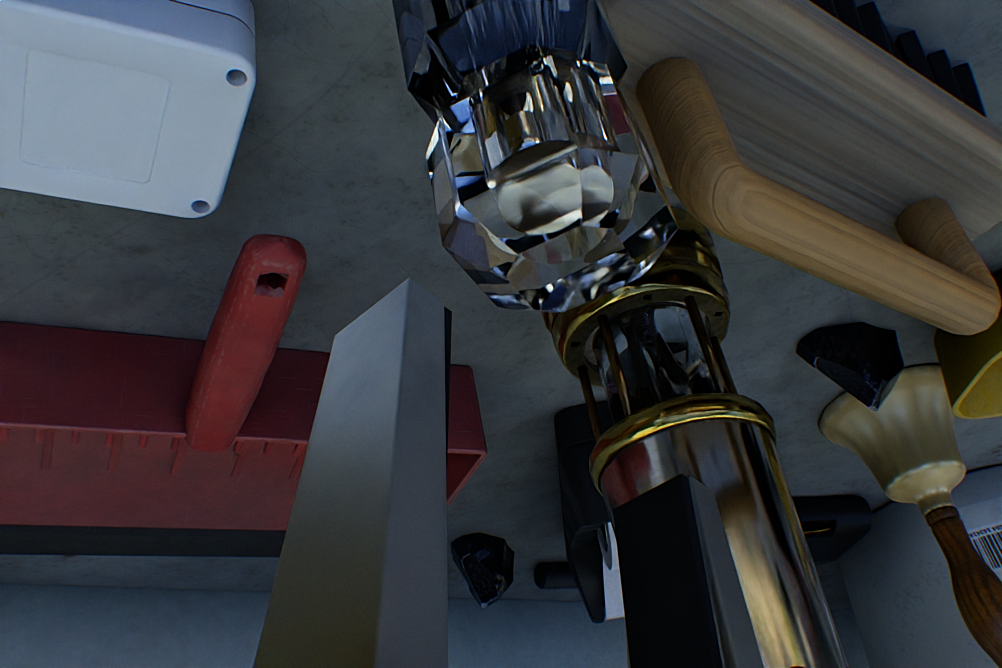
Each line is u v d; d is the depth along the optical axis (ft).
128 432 1.252
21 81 0.863
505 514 2.001
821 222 0.816
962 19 1.125
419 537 0.310
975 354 1.531
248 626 2.072
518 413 1.682
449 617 2.308
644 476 1.116
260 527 1.839
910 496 1.761
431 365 0.372
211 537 1.820
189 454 1.593
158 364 1.325
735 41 0.836
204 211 1.027
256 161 1.126
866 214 1.059
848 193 1.025
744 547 1.038
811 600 1.028
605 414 1.669
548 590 2.391
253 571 2.027
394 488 0.315
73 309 1.281
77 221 1.156
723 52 0.843
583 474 1.617
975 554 1.668
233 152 0.969
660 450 1.116
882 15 1.101
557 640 2.409
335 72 1.043
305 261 1.011
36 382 1.242
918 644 2.114
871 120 0.941
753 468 1.100
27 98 0.880
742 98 0.891
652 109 0.828
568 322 1.279
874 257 0.857
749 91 0.885
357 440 0.349
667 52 0.833
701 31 0.821
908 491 1.754
